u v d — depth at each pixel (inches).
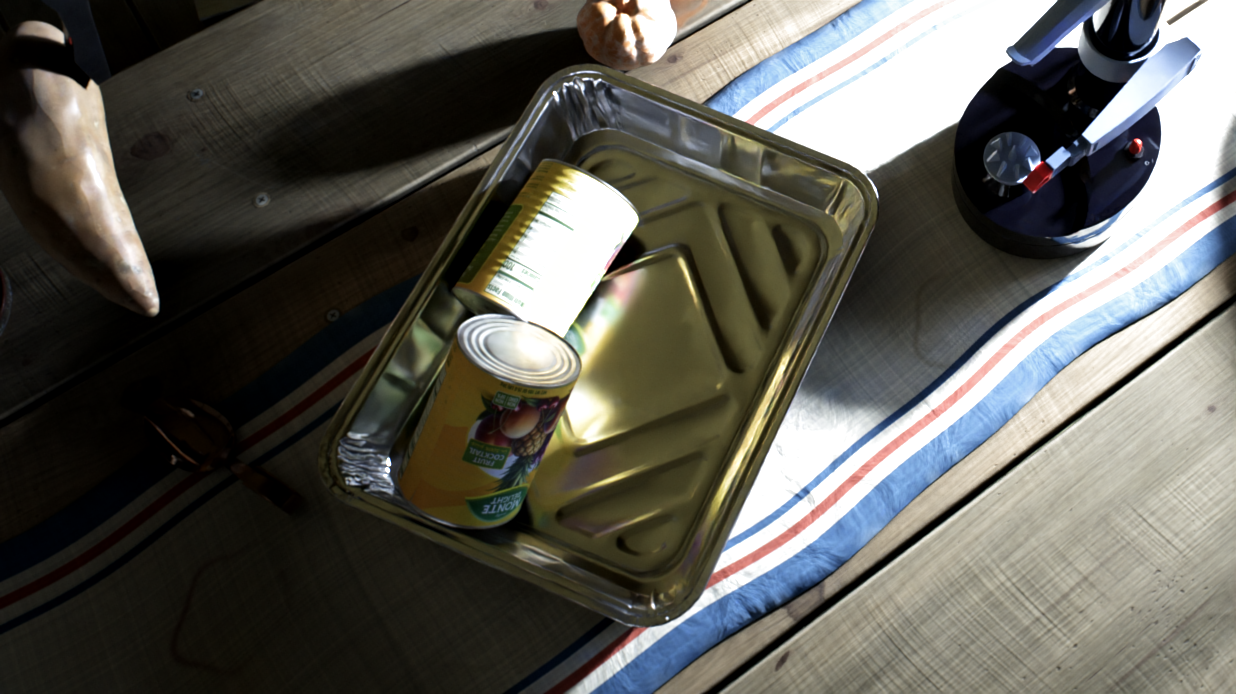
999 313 39.81
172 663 34.40
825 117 42.06
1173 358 39.69
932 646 35.90
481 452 33.54
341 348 37.97
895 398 38.53
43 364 37.27
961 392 38.73
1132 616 36.59
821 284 39.67
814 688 35.26
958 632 36.09
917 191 41.26
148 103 40.66
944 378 38.87
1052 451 38.28
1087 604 36.63
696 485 36.99
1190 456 38.52
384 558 35.79
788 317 39.14
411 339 36.42
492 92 41.63
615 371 38.17
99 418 36.78
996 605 36.44
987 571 36.79
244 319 38.17
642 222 40.05
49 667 34.16
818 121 41.99
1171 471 38.30
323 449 34.63
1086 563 37.07
